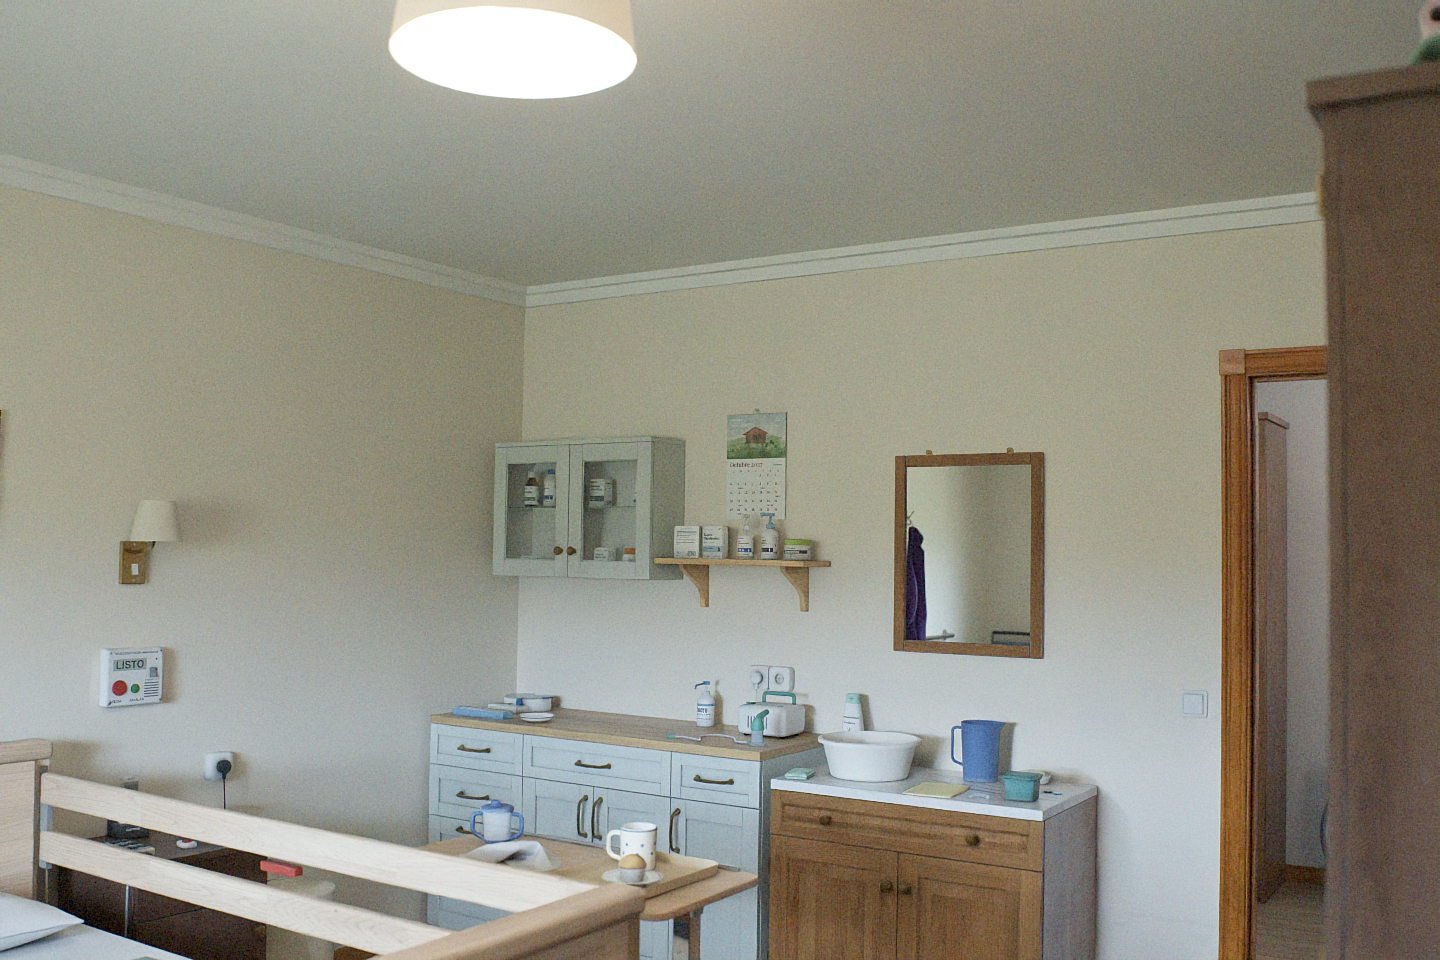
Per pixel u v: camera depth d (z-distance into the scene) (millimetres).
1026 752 4230
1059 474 4219
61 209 3775
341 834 2892
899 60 2848
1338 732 1435
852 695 4466
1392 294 1426
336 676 4616
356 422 4712
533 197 4021
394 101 3154
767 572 4787
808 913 4048
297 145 3508
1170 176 3674
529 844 2982
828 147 3479
